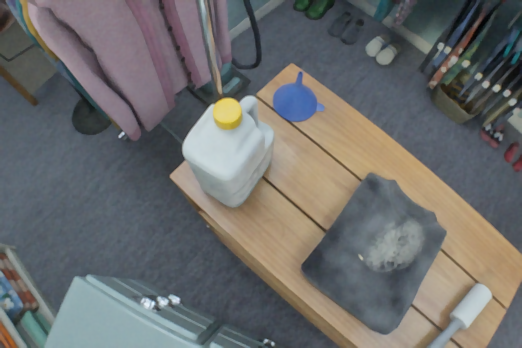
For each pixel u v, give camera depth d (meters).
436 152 1.855
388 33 2.190
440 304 0.649
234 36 2.114
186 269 1.611
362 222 0.681
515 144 1.861
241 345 1.000
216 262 1.626
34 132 1.884
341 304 0.627
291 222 0.718
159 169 1.801
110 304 0.863
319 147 0.797
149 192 1.753
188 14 0.752
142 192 1.752
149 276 1.593
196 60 0.930
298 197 0.739
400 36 2.184
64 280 1.566
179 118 1.916
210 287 1.581
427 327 0.632
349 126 0.804
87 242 1.646
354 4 2.270
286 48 2.112
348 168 0.766
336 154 0.777
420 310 0.646
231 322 1.520
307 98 0.781
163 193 1.752
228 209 0.727
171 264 1.618
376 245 0.664
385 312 0.601
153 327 0.845
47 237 1.647
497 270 0.672
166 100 0.963
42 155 1.826
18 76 1.700
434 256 0.662
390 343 0.622
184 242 1.660
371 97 1.984
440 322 0.634
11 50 1.547
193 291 1.572
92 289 0.878
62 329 0.828
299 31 2.170
